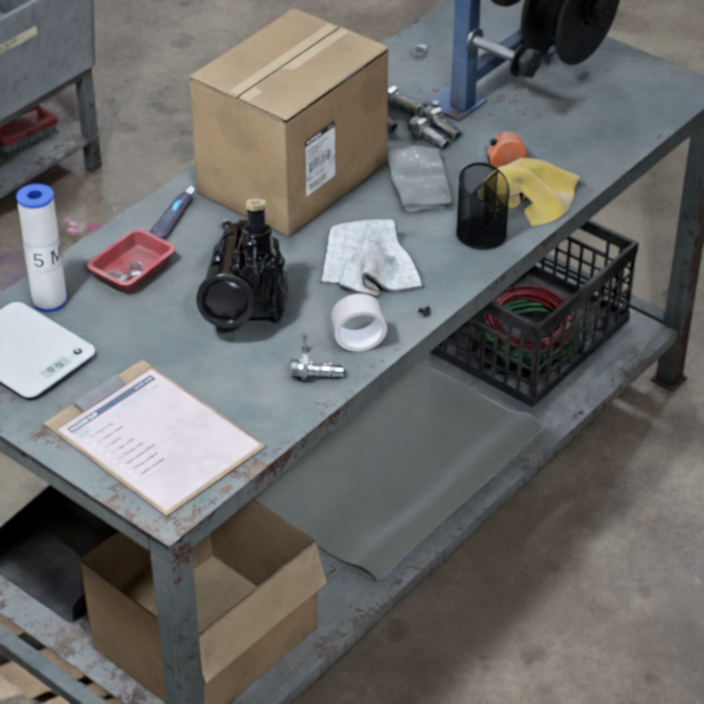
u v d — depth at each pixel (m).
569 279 4.580
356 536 3.927
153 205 3.708
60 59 4.909
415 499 4.006
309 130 3.522
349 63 3.584
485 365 4.331
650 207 5.113
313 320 3.439
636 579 4.092
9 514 4.251
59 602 3.799
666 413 4.492
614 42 4.156
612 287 4.564
